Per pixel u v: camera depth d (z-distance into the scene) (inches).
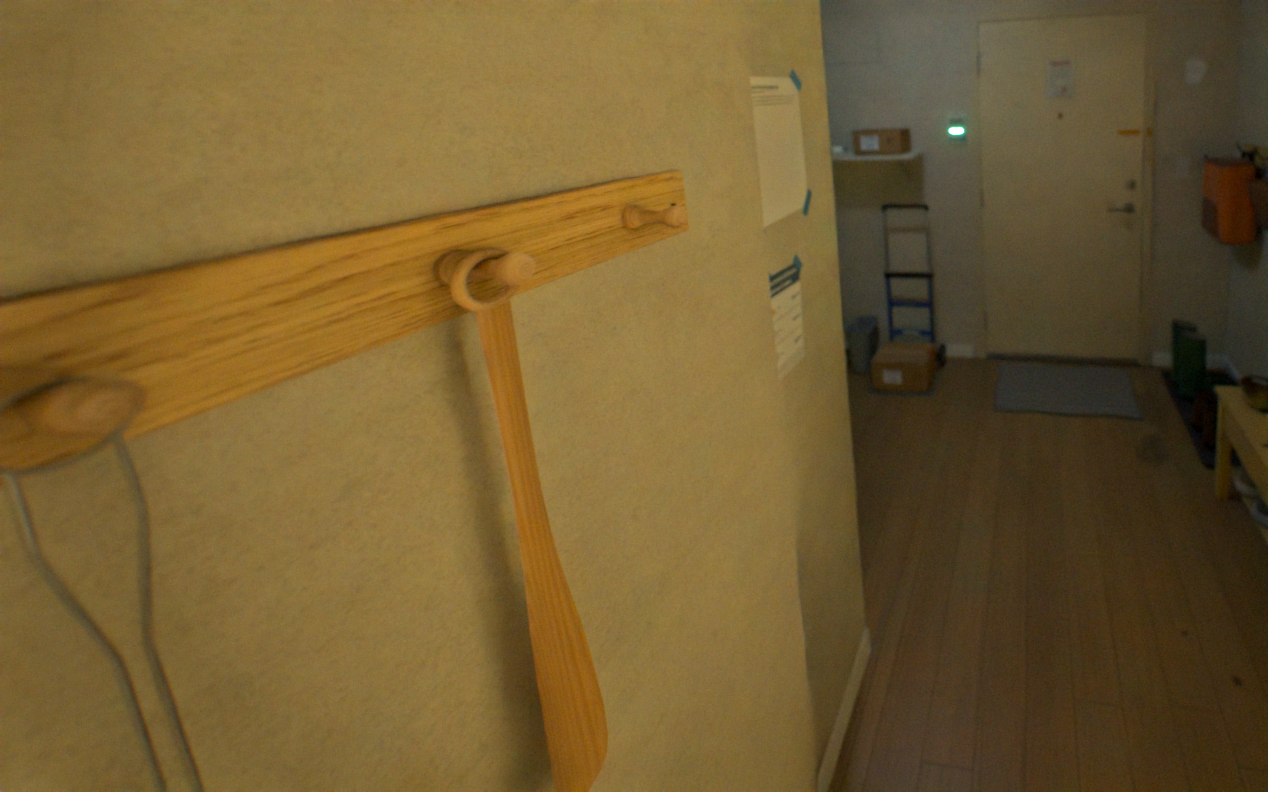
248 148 10.15
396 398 12.45
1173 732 49.25
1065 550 69.50
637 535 19.88
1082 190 112.17
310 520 10.95
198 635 9.48
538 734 15.87
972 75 111.62
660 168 21.32
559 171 16.79
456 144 13.80
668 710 21.43
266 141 10.38
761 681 28.61
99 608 8.48
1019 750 48.29
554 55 16.66
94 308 8.09
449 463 13.55
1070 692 52.86
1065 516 75.15
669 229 20.84
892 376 108.22
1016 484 81.75
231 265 9.48
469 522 14.01
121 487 8.70
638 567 19.91
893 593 64.23
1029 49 109.14
